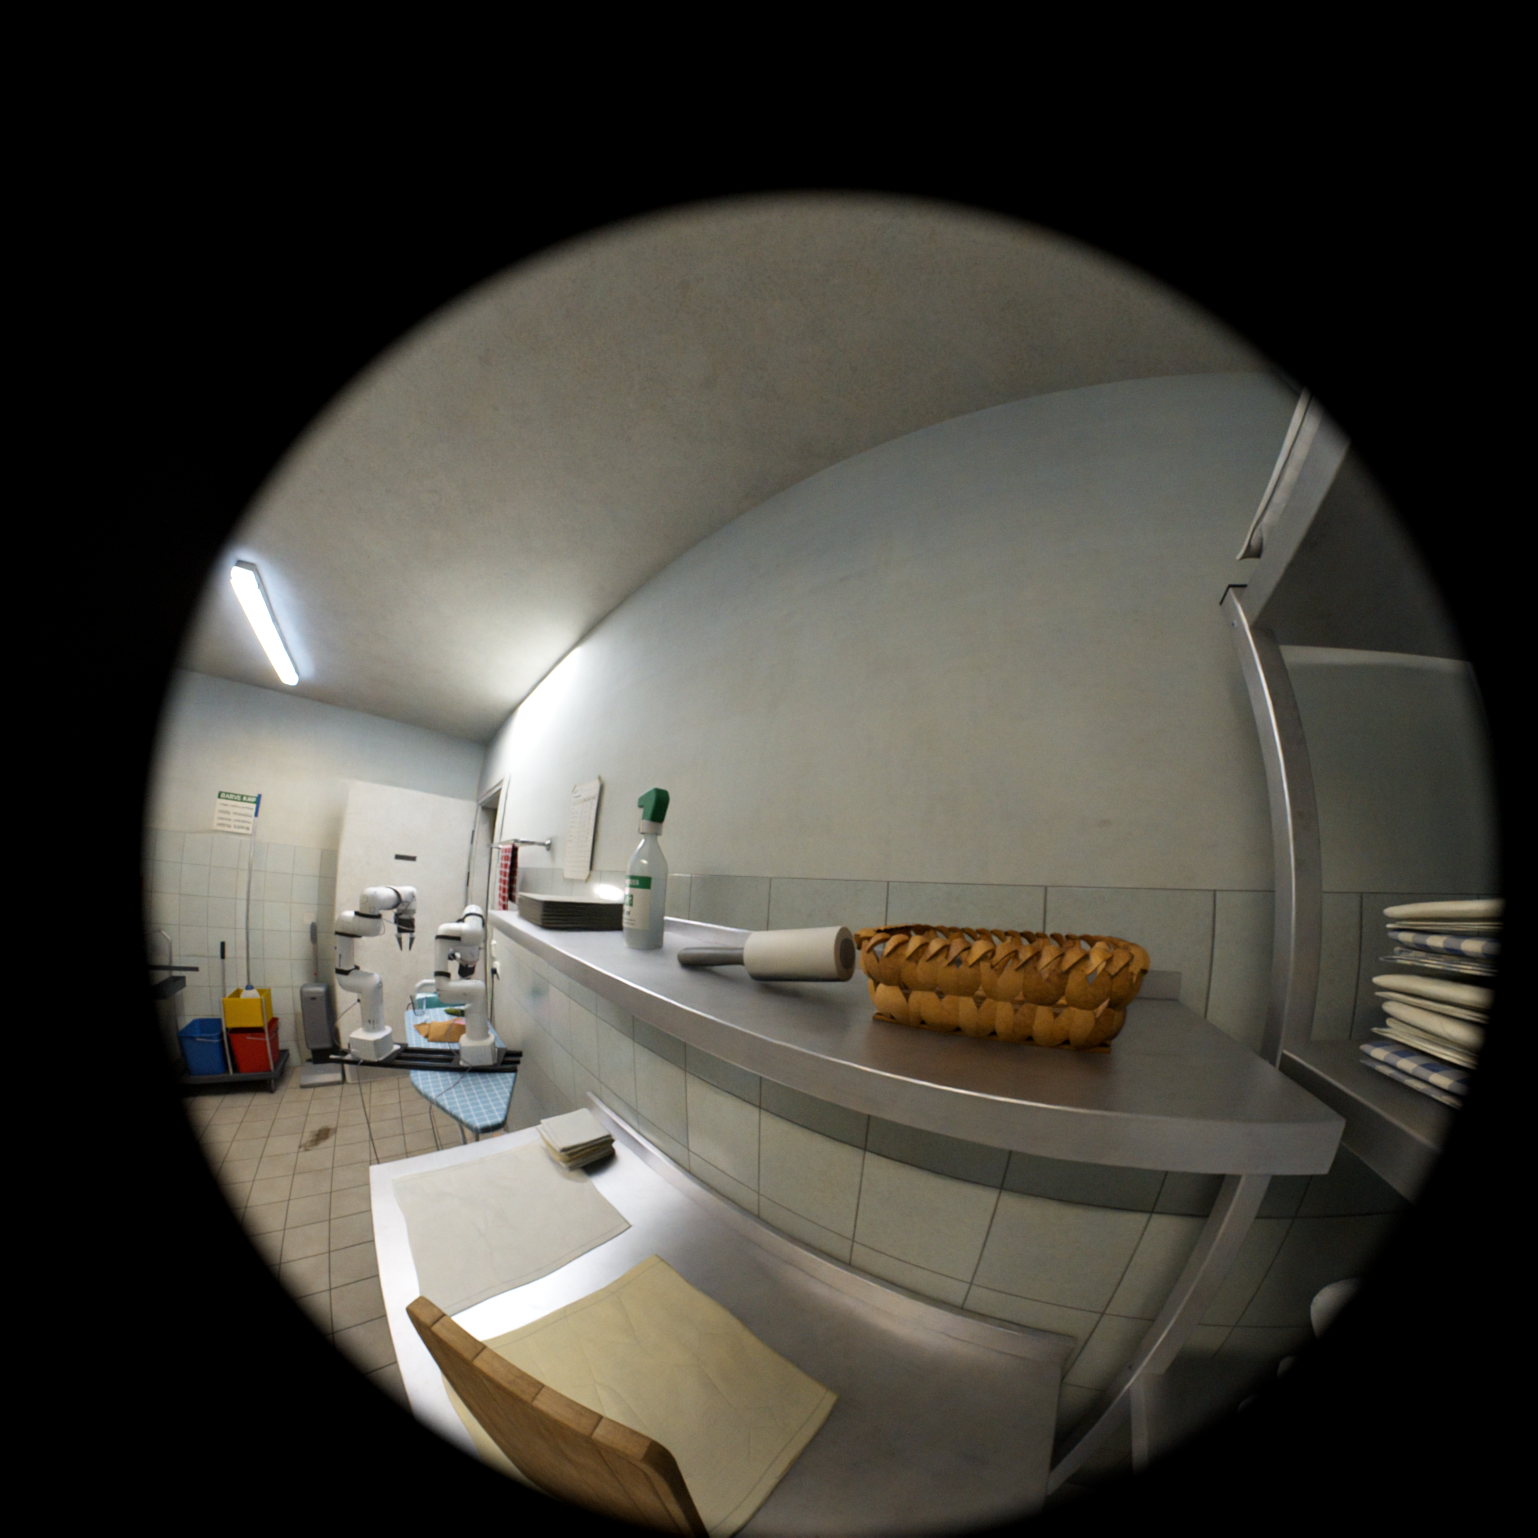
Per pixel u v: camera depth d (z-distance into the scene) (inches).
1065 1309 10.79
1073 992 7.67
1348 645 5.61
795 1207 20.31
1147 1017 9.86
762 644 26.94
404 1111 50.74
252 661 25.93
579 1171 24.51
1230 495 9.41
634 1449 2.33
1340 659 7.49
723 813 26.94
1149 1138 4.48
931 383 16.43
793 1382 10.12
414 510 19.90
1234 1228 5.89
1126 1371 6.09
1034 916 15.59
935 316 10.86
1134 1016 10.14
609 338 11.22
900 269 7.79
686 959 16.33
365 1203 25.53
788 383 17.35
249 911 36.40
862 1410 8.53
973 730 18.05
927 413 19.27
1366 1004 6.54
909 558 20.73
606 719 40.42
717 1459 5.50
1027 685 16.63
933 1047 8.79
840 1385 10.03
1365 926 7.01
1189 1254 8.53
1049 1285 11.68
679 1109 26.85
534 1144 26.05
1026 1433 5.95
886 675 20.97
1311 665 8.50
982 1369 10.18
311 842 51.84
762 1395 9.20
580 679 48.76
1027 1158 14.02
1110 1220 11.18
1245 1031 9.82
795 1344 12.62
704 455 24.16
